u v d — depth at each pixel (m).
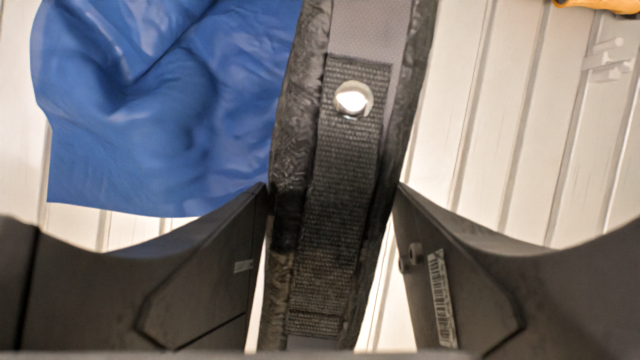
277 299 0.144
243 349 0.118
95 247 0.351
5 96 0.332
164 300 0.063
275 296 0.144
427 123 0.367
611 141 0.385
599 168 0.387
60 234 0.347
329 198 0.128
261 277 0.367
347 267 0.135
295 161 0.131
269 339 0.150
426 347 0.108
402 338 0.386
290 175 0.133
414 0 0.119
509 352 0.062
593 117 0.381
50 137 0.345
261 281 0.368
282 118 0.146
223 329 0.096
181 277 0.069
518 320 0.057
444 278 0.088
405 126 0.129
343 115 0.123
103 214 0.354
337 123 0.124
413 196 0.120
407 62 0.123
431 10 0.120
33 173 0.340
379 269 0.377
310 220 0.130
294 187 0.134
